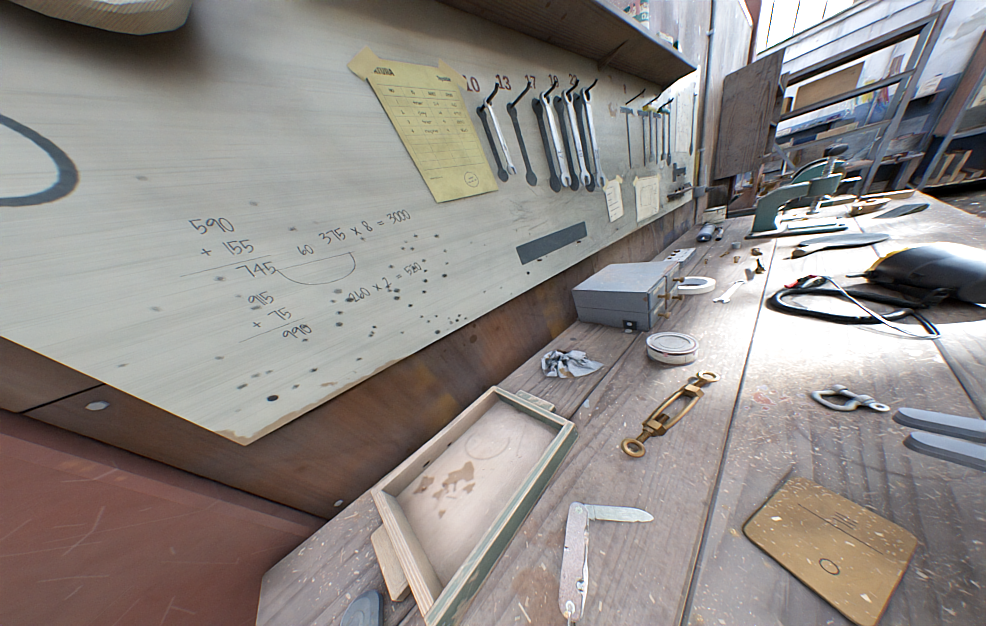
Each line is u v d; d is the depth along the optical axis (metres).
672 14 0.820
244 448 0.286
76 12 0.153
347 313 0.312
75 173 0.177
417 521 0.294
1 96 0.156
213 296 0.233
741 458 0.272
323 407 0.334
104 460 0.211
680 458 0.288
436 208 0.366
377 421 0.390
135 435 0.230
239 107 0.222
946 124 2.376
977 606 0.158
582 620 0.196
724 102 1.479
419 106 0.322
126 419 0.225
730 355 0.419
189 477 0.257
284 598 0.263
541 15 0.383
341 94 0.268
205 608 0.267
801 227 0.861
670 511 0.245
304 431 0.324
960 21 2.211
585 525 0.243
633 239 0.960
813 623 0.168
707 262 0.851
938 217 0.697
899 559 0.180
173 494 0.237
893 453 0.241
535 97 0.456
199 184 0.215
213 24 0.204
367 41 0.274
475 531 0.268
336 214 0.285
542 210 0.530
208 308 0.232
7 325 0.171
